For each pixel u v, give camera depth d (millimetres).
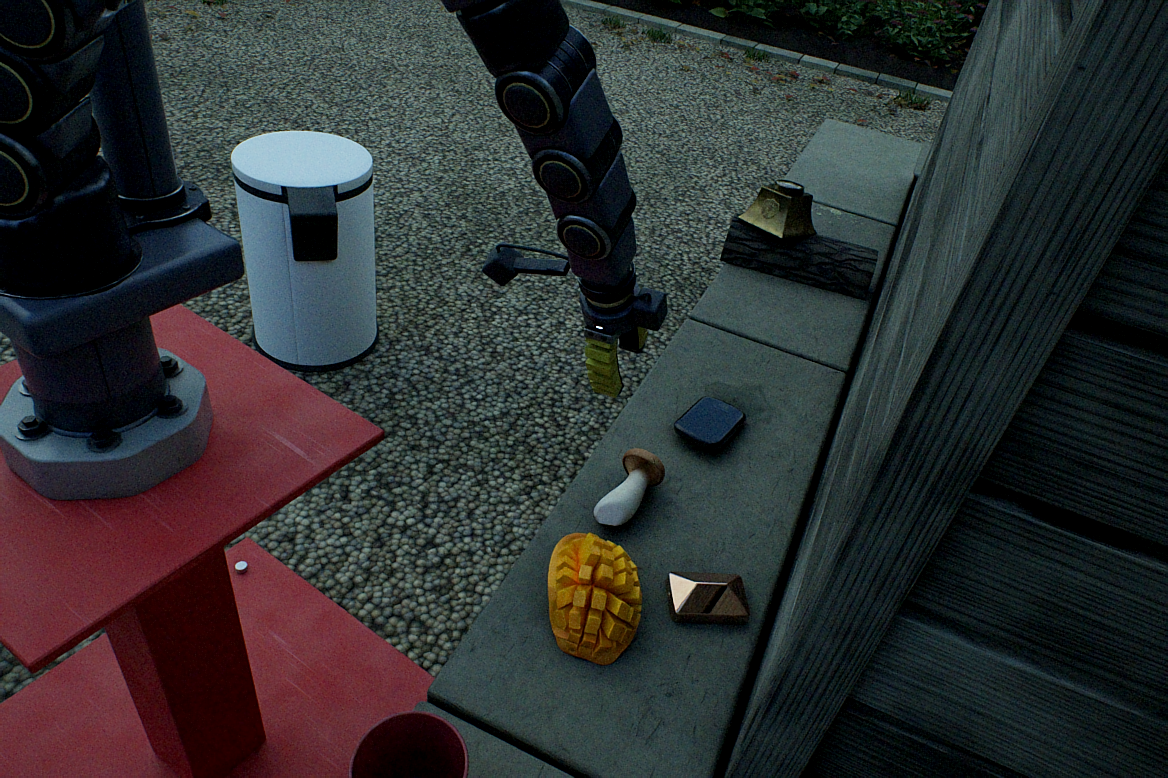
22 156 536
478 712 702
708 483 963
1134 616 454
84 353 637
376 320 1915
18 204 557
